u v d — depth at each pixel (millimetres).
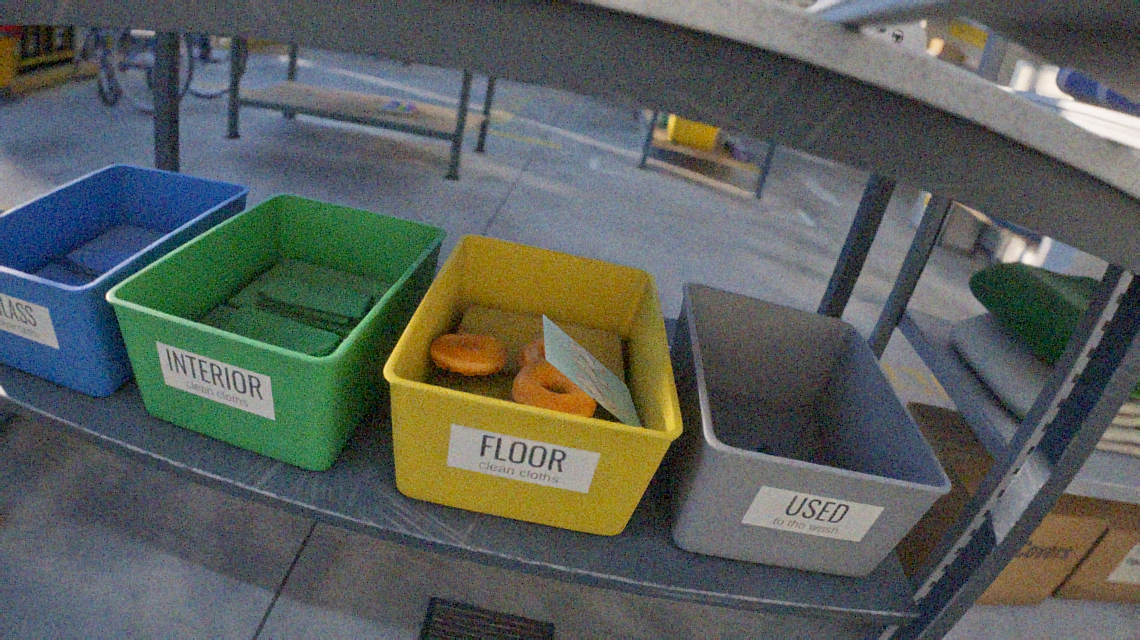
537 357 771
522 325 917
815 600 639
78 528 808
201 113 3072
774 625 977
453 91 4945
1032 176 385
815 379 981
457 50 387
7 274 558
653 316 828
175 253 684
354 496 645
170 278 681
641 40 375
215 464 629
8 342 623
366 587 891
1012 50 7370
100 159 2205
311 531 957
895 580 684
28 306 586
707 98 389
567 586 982
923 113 376
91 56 3874
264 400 608
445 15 376
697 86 386
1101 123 347
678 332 919
